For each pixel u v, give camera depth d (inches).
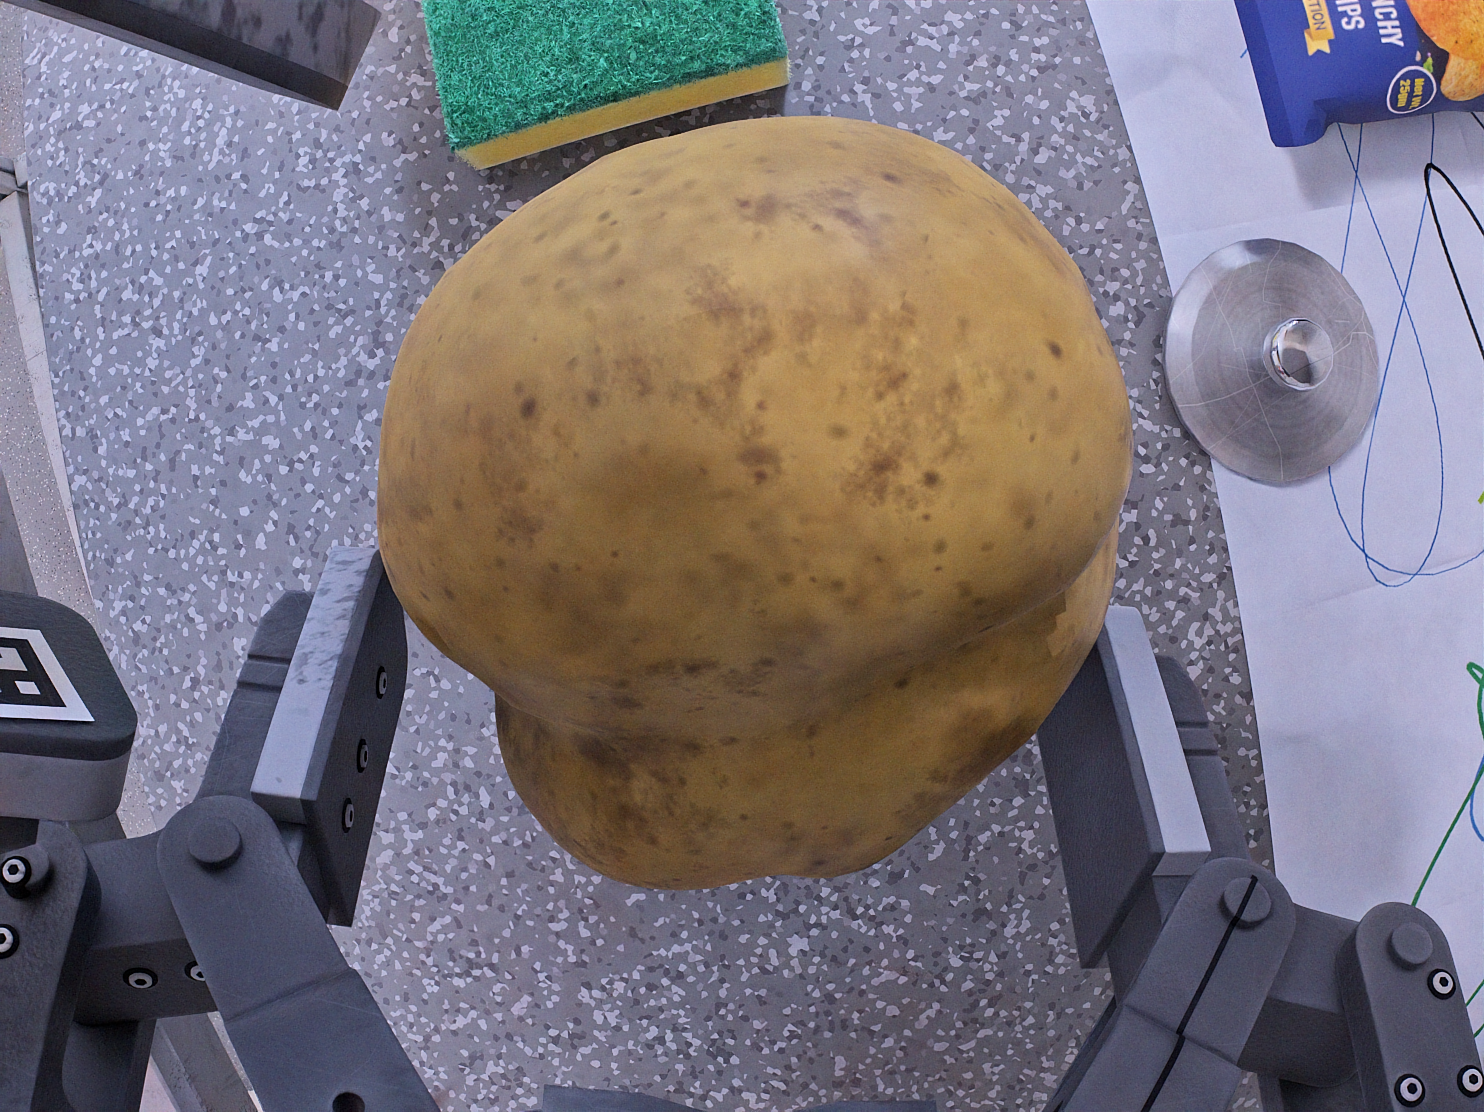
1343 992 3.99
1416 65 10.64
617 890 13.39
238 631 13.38
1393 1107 3.43
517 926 13.48
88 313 13.20
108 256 13.13
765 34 11.50
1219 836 4.60
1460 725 12.78
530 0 11.55
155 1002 3.92
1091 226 12.60
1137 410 12.73
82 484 13.36
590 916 13.43
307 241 13.01
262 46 2.40
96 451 13.32
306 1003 3.25
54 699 2.84
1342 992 4.00
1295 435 12.34
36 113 13.04
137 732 13.56
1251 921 3.99
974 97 12.55
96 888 3.71
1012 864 13.16
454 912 13.51
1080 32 12.43
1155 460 12.76
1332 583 12.74
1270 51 11.32
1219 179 12.47
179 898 3.63
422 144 12.87
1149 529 12.82
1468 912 12.94
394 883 13.52
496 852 13.42
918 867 13.21
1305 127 11.31
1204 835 4.40
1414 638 12.73
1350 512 12.67
